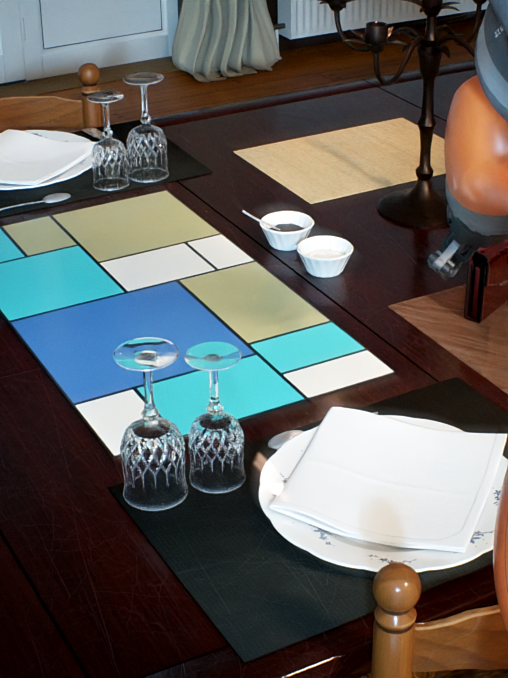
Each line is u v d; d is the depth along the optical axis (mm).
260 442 1405
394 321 1650
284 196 2017
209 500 1312
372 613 1160
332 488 1290
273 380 1521
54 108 2326
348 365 1549
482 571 1209
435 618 1156
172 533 1264
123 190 2044
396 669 1079
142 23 5170
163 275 1771
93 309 1685
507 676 1506
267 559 1227
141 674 1093
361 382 1514
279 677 1090
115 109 4701
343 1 1890
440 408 1461
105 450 1399
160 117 2355
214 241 1867
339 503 1270
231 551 1239
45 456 1389
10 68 4944
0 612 1165
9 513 1299
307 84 4928
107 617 1159
